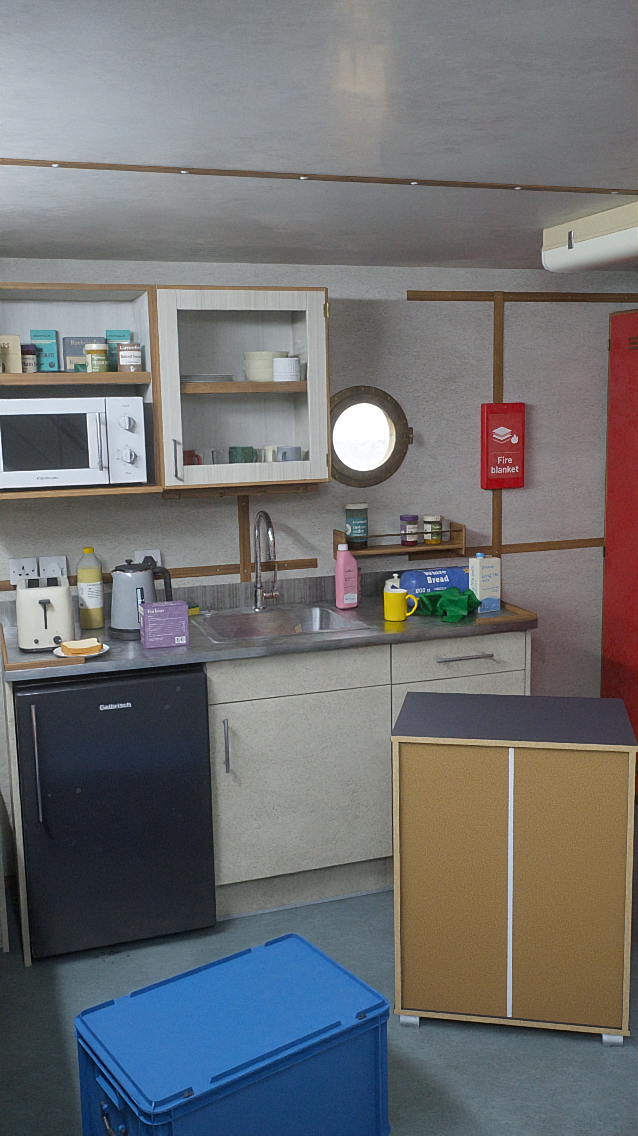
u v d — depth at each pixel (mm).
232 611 3631
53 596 3084
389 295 3725
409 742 2623
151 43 1342
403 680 3337
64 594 3100
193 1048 2159
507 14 1265
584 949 2626
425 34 1329
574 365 4005
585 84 1560
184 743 3090
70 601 3126
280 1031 2210
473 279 3820
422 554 3913
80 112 1655
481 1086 2509
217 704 3149
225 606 3685
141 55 1387
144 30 1294
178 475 3219
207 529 3637
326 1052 2216
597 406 4064
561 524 4090
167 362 3158
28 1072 2597
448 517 3928
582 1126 2367
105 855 3062
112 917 3097
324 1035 2194
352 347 3709
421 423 3837
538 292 3908
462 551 3839
